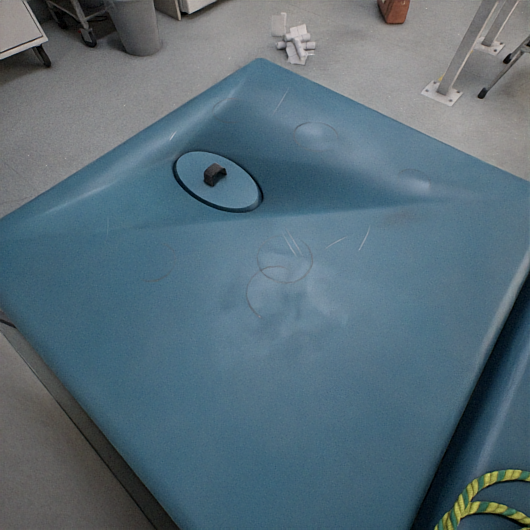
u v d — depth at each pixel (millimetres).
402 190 478
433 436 314
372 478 296
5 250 420
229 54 1748
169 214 452
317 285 397
